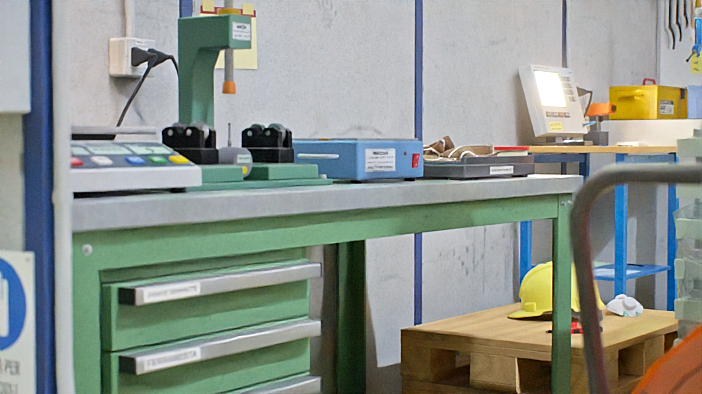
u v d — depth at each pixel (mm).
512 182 2738
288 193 2065
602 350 1386
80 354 1715
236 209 1955
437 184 2469
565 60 4607
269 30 3146
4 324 1613
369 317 3560
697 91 4541
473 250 4062
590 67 4801
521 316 3639
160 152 1997
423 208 2468
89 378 1730
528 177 2889
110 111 2694
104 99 2679
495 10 4146
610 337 3327
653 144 4586
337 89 3400
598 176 1316
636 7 5175
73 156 1831
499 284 4219
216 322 1952
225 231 1967
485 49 4095
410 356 3463
